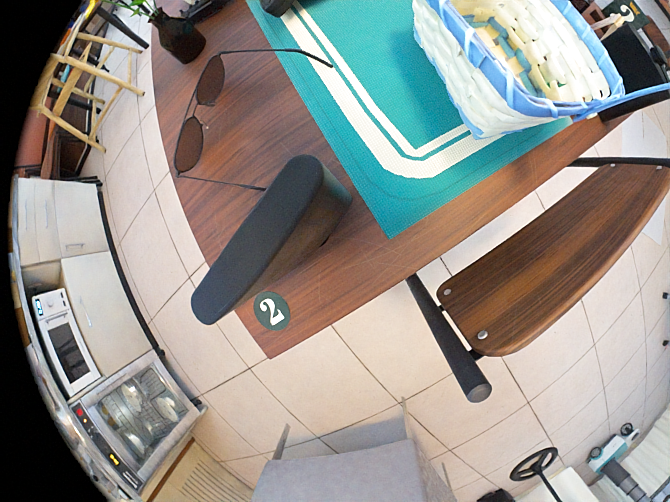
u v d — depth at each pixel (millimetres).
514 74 240
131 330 696
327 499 484
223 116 219
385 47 232
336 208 163
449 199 248
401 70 235
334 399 1013
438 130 243
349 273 245
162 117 205
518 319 213
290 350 980
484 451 1125
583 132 264
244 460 979
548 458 1210
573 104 127
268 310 237
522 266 278
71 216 435
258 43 216
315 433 1014
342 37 226
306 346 987
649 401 1361
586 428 1229
